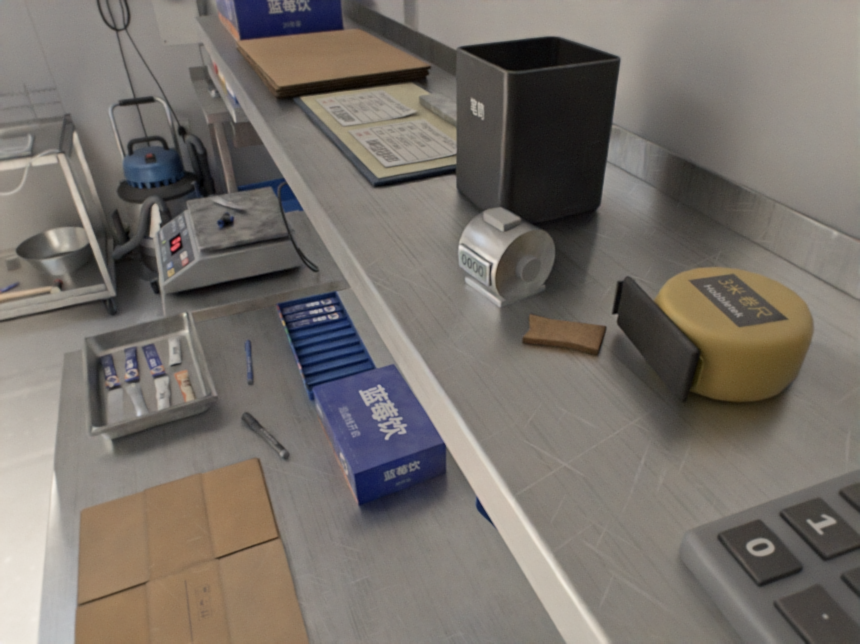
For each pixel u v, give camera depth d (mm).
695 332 272
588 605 206
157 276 2995
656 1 436
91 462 1104
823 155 350
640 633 198
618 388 292
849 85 328
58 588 907
